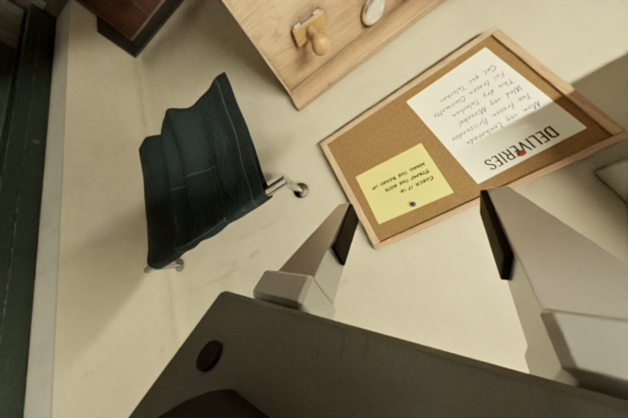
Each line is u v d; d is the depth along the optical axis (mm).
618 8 272
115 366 396
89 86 640
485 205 69
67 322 372
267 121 502
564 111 266
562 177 266
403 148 343
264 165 482
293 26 343
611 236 240
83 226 459
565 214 259
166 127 505
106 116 640
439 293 300
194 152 451
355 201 359
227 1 284
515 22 319
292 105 478
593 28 279
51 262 414
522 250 51
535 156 271
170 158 474
